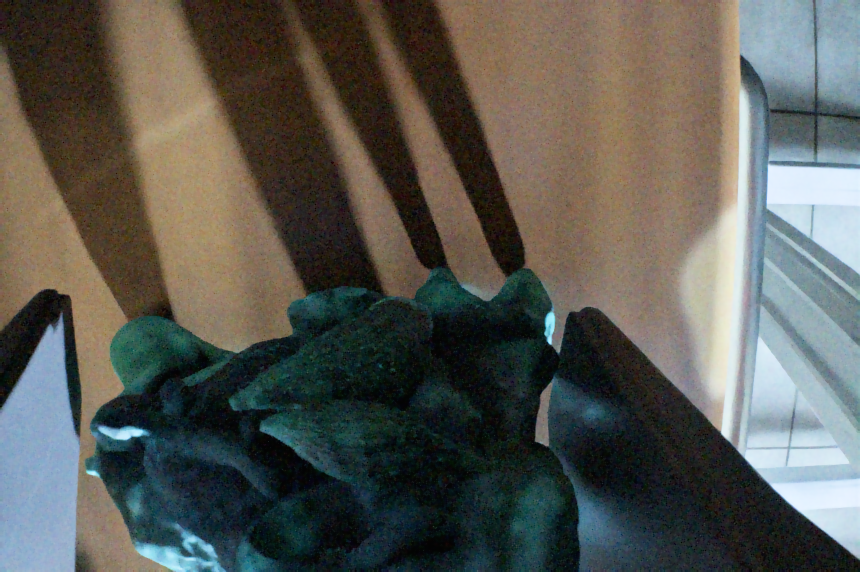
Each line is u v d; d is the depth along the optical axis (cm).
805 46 76.2
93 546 10.3
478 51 7.6
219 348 8.4
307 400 5.4
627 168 7.9
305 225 8.4
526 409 6.4
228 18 7.6
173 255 8.6
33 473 5.4
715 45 7.3
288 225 8.4
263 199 8.3
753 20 75.8
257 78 7.8
